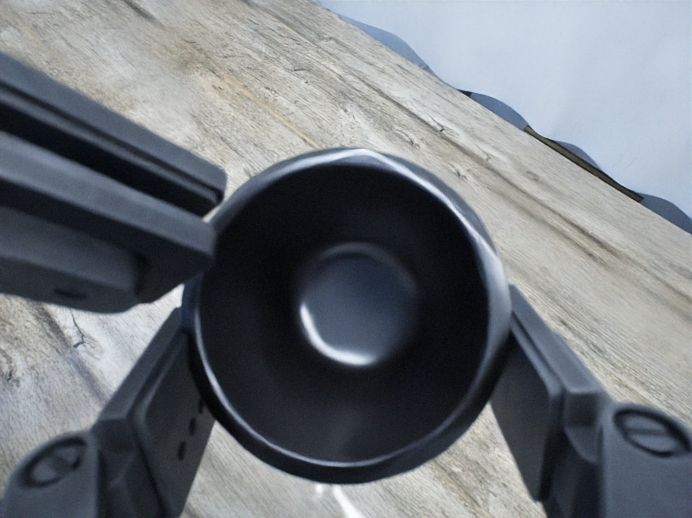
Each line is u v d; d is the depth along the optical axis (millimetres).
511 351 88
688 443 62
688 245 500
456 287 108
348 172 100
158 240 67
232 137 520
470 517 329
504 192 516
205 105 545
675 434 65
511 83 585
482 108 599
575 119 546
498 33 541
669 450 61
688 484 56
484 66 581
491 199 508
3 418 333
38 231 61
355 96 585
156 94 547
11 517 59
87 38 593
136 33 611
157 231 66
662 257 487
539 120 572
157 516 82
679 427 64
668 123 470
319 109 563
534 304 436
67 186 58
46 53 567
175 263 74
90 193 60
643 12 432
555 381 73
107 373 358
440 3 571
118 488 70
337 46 644
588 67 490
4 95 58
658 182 521
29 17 604
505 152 555
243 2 683
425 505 330
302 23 668
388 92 597
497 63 574
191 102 546
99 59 572
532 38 531
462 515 329
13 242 58
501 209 501
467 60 580
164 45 603
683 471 58
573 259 472
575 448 68
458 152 546
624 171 532
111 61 573
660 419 66
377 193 108
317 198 113
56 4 627
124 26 617
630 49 463
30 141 64
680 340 431
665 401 395
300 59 617
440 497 334
